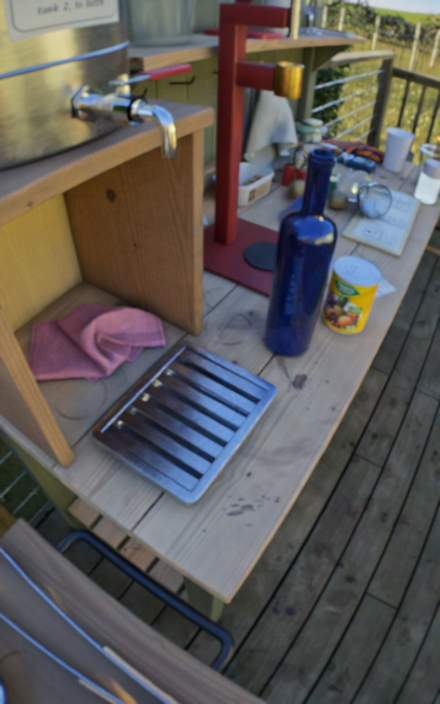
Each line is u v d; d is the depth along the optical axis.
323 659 0.994
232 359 0.608
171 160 0.440
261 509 0.457
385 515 1.297
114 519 0.445
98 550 0.469
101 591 0.429
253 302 0.694
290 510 1.318
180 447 0.485
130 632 0.399
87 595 0.425
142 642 0.393
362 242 0.828
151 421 0.529
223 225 0.762
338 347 0.629
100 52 0.267
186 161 0.430
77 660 0.373
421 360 1.776
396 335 1.881
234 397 0.535
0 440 1.499
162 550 0.422
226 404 0.549
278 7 0.435
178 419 0.532
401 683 0.923
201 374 0.582
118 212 0.551
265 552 1.222
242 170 0.986
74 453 0.498
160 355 0.610
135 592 1.127
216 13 0.715
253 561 0.416
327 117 3.023
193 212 0.475
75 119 0.286
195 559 0.417
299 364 0.604
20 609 0.405
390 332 1.893
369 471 1.411
